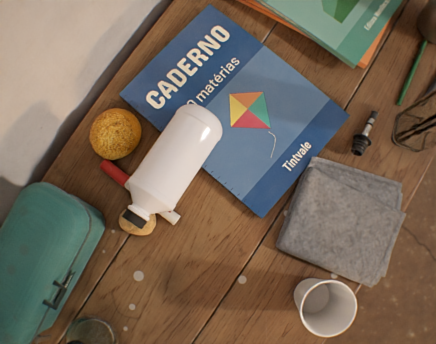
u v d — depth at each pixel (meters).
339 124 0.571
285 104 0.575
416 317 1.237
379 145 0.581
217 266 0.556
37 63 0.439
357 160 0.578
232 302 0.549
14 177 0.541
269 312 0.547
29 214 0.435
